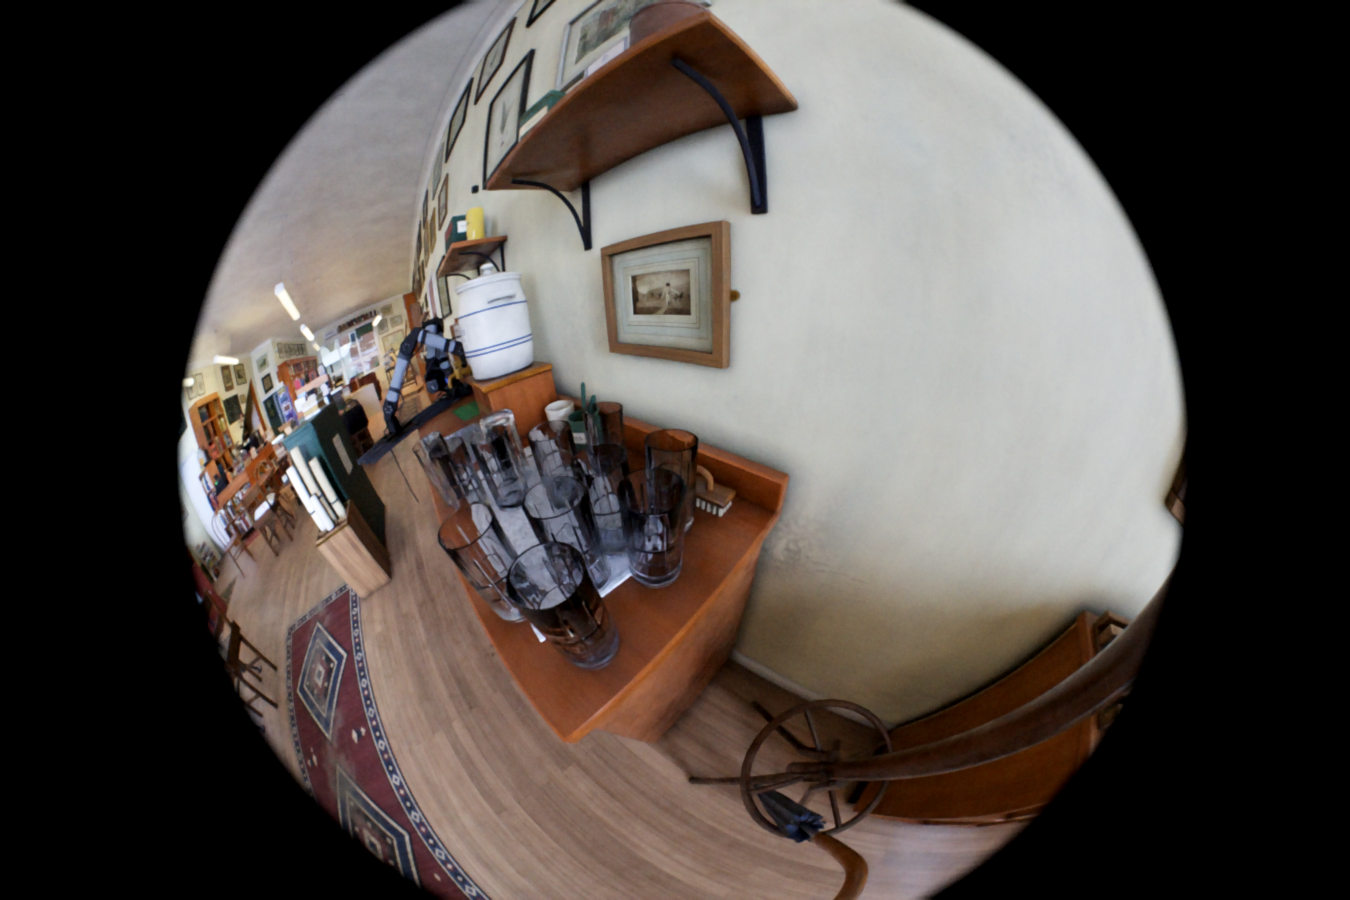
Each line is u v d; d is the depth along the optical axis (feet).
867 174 0.619
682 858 0.885
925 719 1.357
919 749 0.420
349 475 3.731
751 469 1.553
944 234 0.565
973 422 0.809
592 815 1.323
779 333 1.261
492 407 2.152
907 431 1.048
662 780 1.821
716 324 1.380
